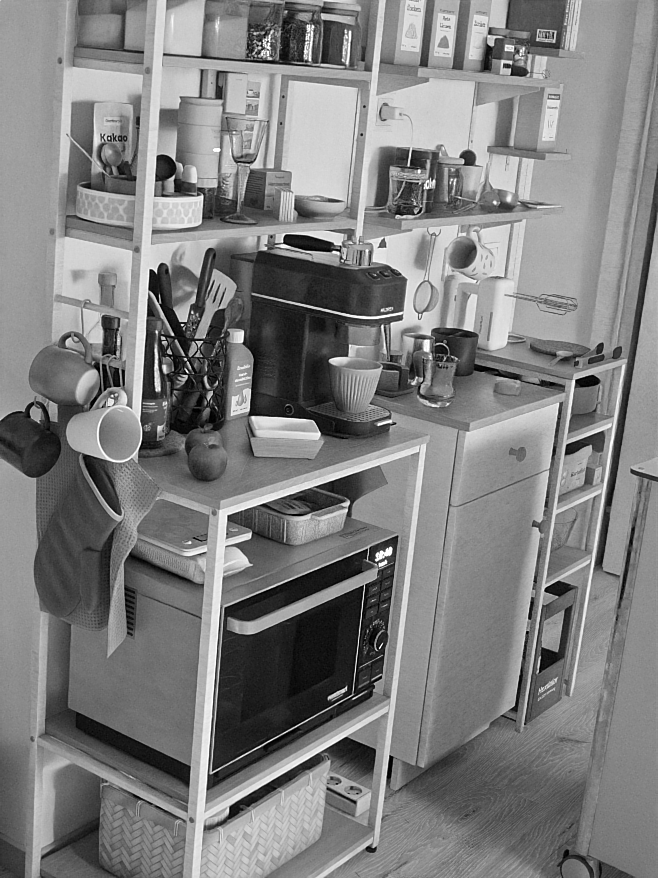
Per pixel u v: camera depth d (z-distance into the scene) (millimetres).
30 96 2229
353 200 2528
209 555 2104
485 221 3027
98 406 2166
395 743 2991
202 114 2239
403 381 2922
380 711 2655
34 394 2344
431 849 2805
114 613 2215
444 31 2857
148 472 2167
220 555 2105
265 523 2452
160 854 2422
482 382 3095
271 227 2325
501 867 2764
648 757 2553
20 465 2192
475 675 3066
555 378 3119
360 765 3112
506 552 3045
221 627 2161
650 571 2492
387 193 3011
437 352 3121
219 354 2393
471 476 2818
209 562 2107
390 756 3060
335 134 2804
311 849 2663
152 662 2265
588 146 4318
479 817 2942
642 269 4256
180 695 2240
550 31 3186
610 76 4235
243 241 2643
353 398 2472
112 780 2326
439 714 2962
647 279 4308
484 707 3148
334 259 2482
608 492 4460
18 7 2212
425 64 2850
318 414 2475
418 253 3176
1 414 2402
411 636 2917
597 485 3368
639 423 4309
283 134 2594
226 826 2387
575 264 4413
